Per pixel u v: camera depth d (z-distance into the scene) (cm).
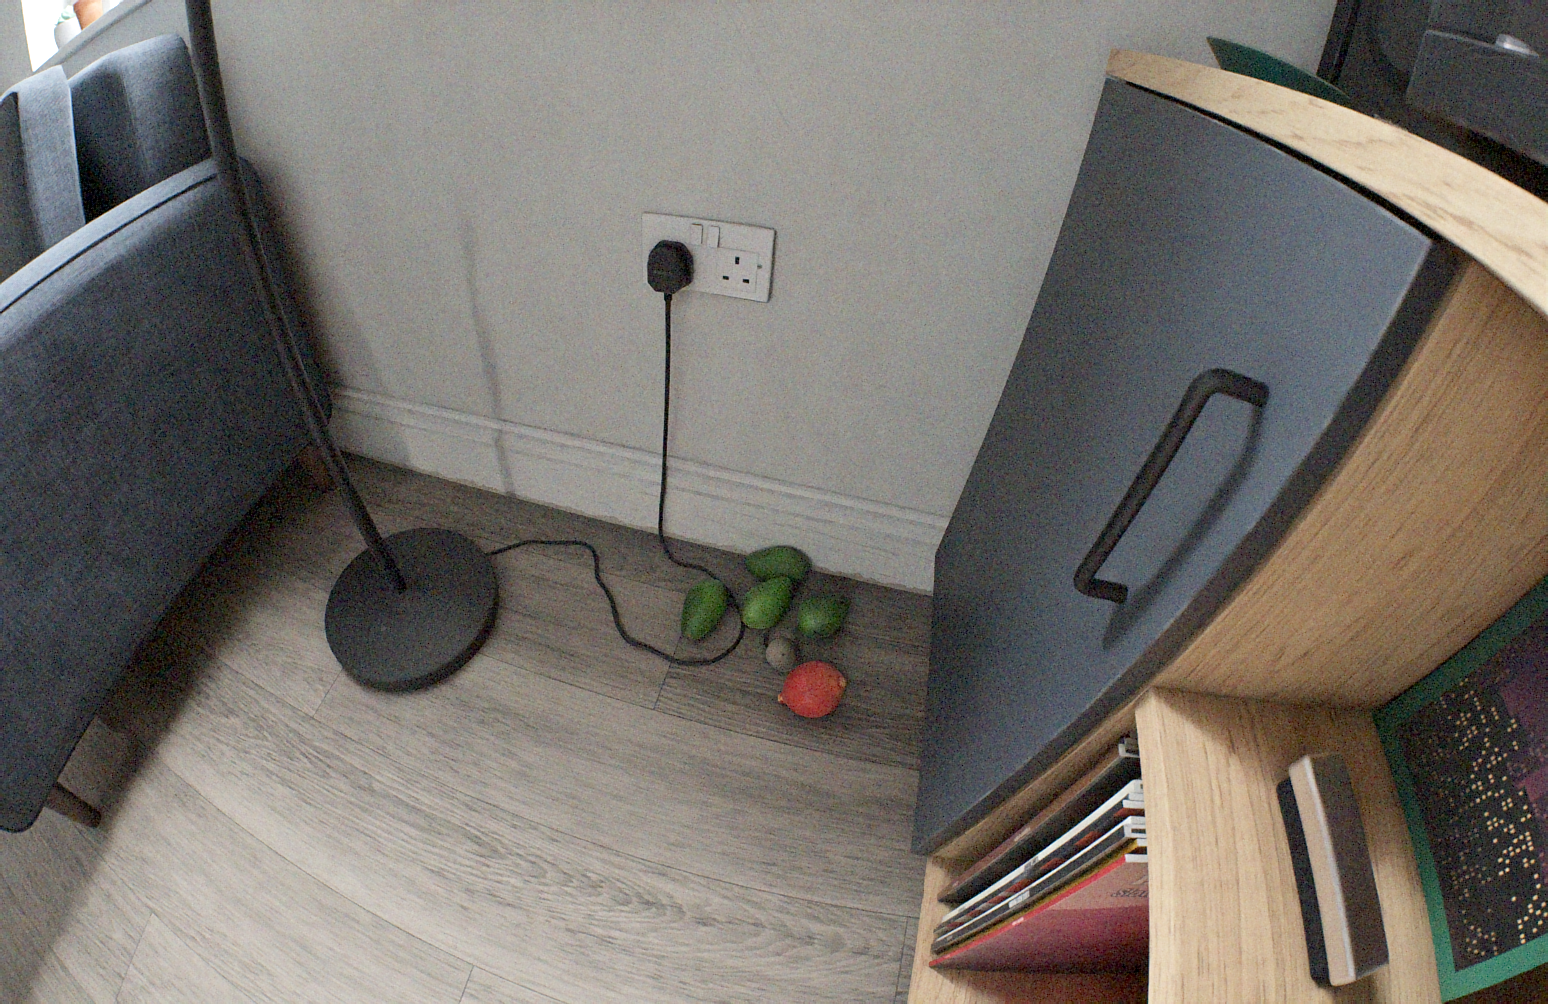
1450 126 11.5
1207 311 23.5
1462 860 13.8
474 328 75.0
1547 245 5.6
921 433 71.8
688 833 61.1
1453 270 10.0
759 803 64.6
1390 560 17.0
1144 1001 38.5
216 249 52.8
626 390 77.1
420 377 83.5
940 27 41.7
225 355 59.0
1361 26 21.3
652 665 76.4
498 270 68.1
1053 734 31.3
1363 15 20.8
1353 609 19.3
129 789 46.8
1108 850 25.6
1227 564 19.9
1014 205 51.2
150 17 42.8
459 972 45.5
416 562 79.4
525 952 48.7
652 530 92.2
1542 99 6.1
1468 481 13.6
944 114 47.0
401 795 58.5
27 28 37.4
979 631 51.9
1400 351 12.3
